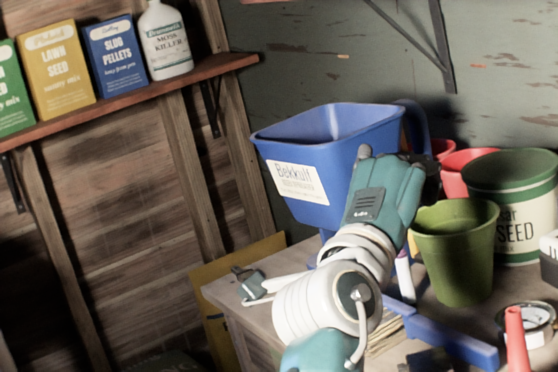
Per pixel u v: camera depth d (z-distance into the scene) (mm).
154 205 2068
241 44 1945
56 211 1929
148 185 2046
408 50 1380
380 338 892
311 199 1047
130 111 1988
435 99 1367
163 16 1735
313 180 1017
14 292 1901
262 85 1924
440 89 1348
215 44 1975
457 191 1146
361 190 739
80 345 2015
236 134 2053
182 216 2114
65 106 1669
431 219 999
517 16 1130
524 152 1064
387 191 725
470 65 1264
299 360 595
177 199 2094
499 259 1028
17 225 1880
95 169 1961
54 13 1834
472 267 925
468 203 991
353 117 1140
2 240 1861
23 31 1803
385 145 1035
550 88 1124
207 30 1973
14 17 1782
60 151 1905
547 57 1099
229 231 2196
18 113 1610
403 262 964
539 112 1156
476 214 987
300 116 1145
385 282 673
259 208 2124
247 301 731
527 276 987
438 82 1348
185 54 1778
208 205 2044
